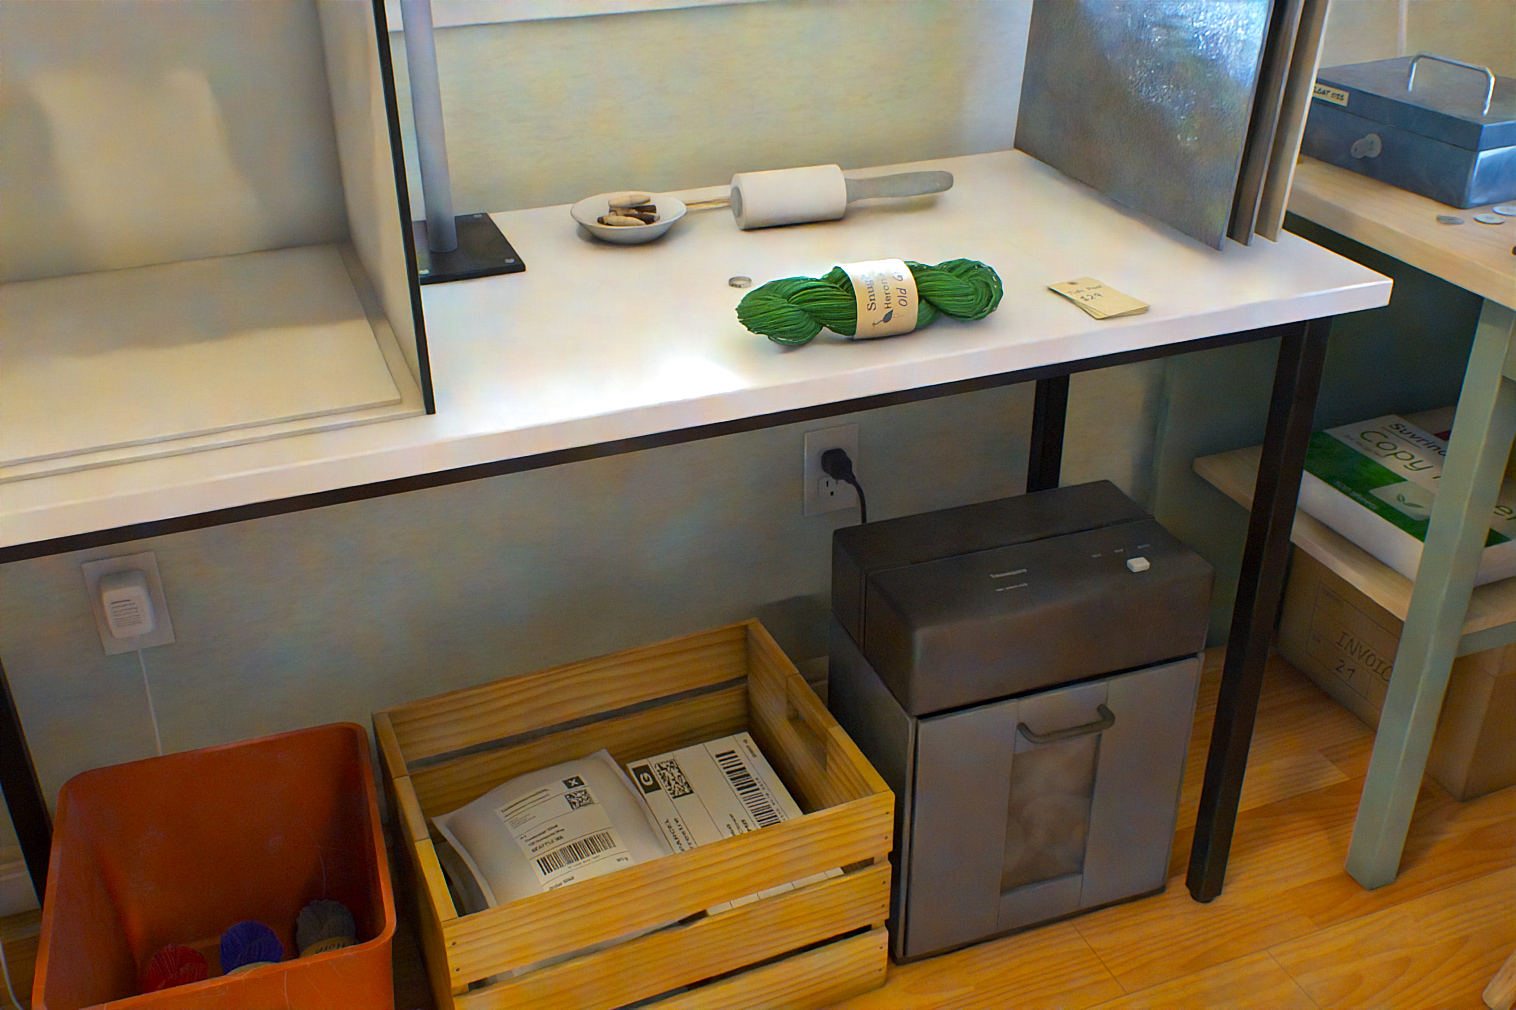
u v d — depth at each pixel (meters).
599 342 1.176
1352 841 1.678
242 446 1.020
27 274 1.292
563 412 1.064
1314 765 1.866
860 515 1.850
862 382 1.133
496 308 1.242
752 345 1.168
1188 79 1.312
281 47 1.284
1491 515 1.448
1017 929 1.610
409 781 1.450
